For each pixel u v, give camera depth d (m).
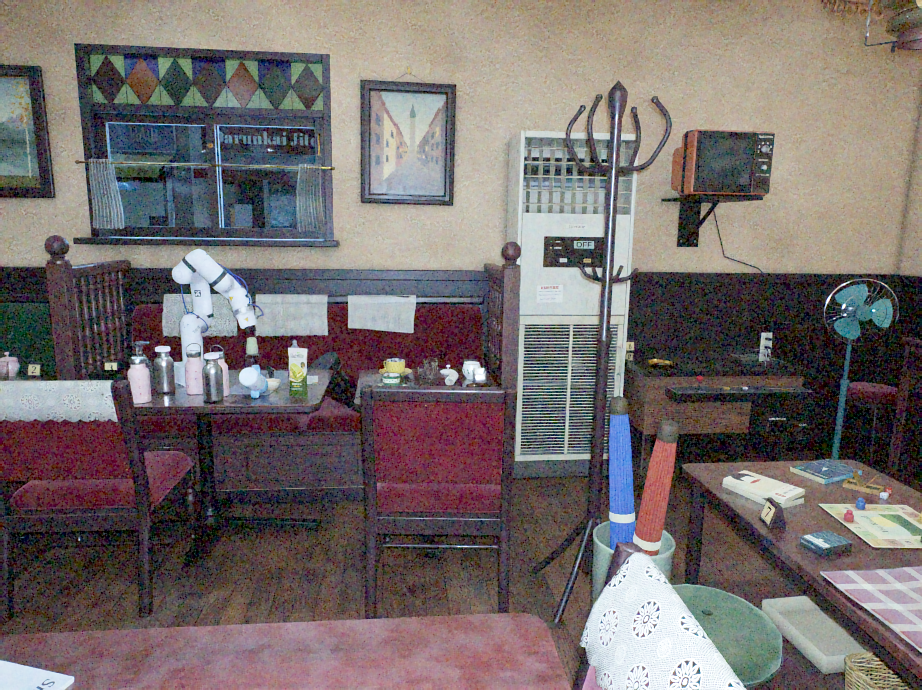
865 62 3.446
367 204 3.317
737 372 3.077
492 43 3.234
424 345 3.342
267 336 3.261
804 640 1.710
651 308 3.573
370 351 3.319
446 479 2.062
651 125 3.392
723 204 3.512
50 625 2.064
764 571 2.461
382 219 3.339
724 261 3.573
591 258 3.150
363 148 3.237
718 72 3.376
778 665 1.334
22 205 3.149
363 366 3.313
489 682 0.919
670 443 1.649
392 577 2.378
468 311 3.365
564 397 3.406
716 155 3.015
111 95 3.153
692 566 2.021
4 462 2.009
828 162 3.528
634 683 0.810
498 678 0.928
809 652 1.692
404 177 3.298
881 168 3.566
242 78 3.200
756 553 2.599
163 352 2.431
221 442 2.896
